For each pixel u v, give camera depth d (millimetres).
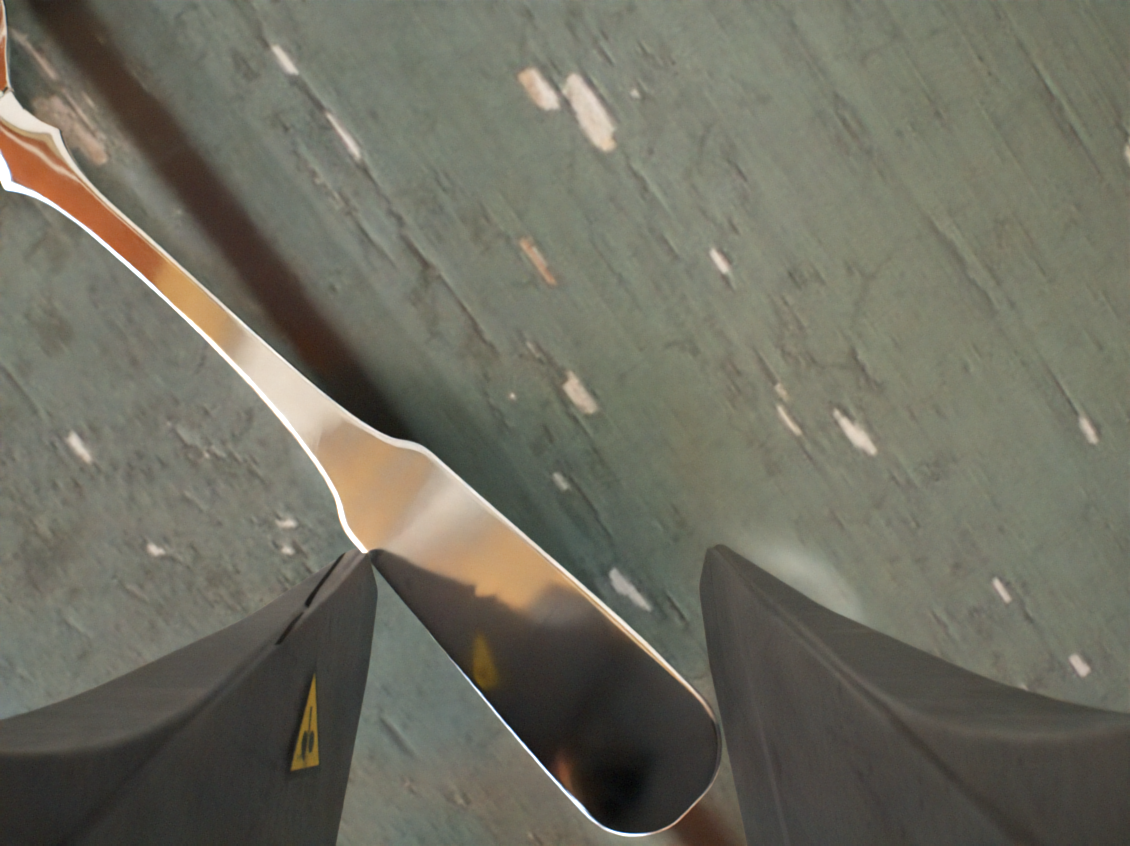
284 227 153
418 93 152
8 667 159
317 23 150
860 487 166
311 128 152
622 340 160
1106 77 160
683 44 155
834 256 161
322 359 156
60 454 155
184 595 160
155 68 149
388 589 162
